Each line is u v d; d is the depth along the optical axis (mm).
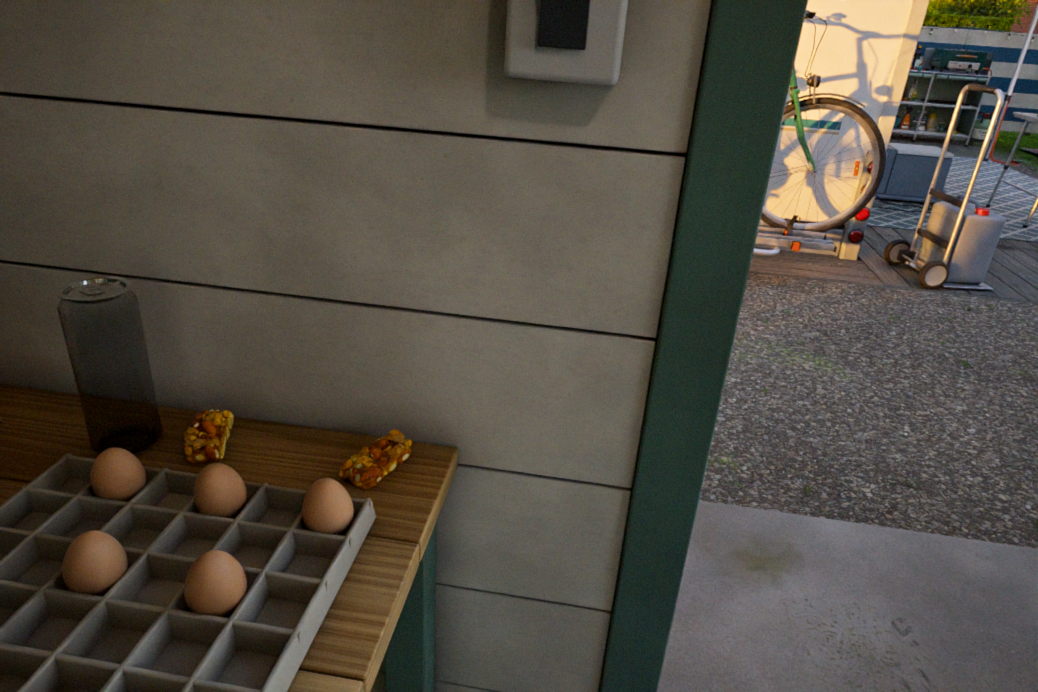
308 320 712
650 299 647
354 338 712
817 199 3961
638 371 680
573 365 688
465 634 870
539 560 801
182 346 749
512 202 628
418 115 607
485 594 836
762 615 1565
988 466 2171
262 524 585
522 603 833
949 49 8020
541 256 645
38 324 765
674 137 583
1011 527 1907
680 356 659
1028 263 4165
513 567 811
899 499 1990
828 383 2608
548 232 635
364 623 530
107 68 631
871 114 3734
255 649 495
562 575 805
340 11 580
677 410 684
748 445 2194
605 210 618
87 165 676
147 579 546
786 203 3996
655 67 562
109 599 505
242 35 601
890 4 3510
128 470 605
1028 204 5633
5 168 690
